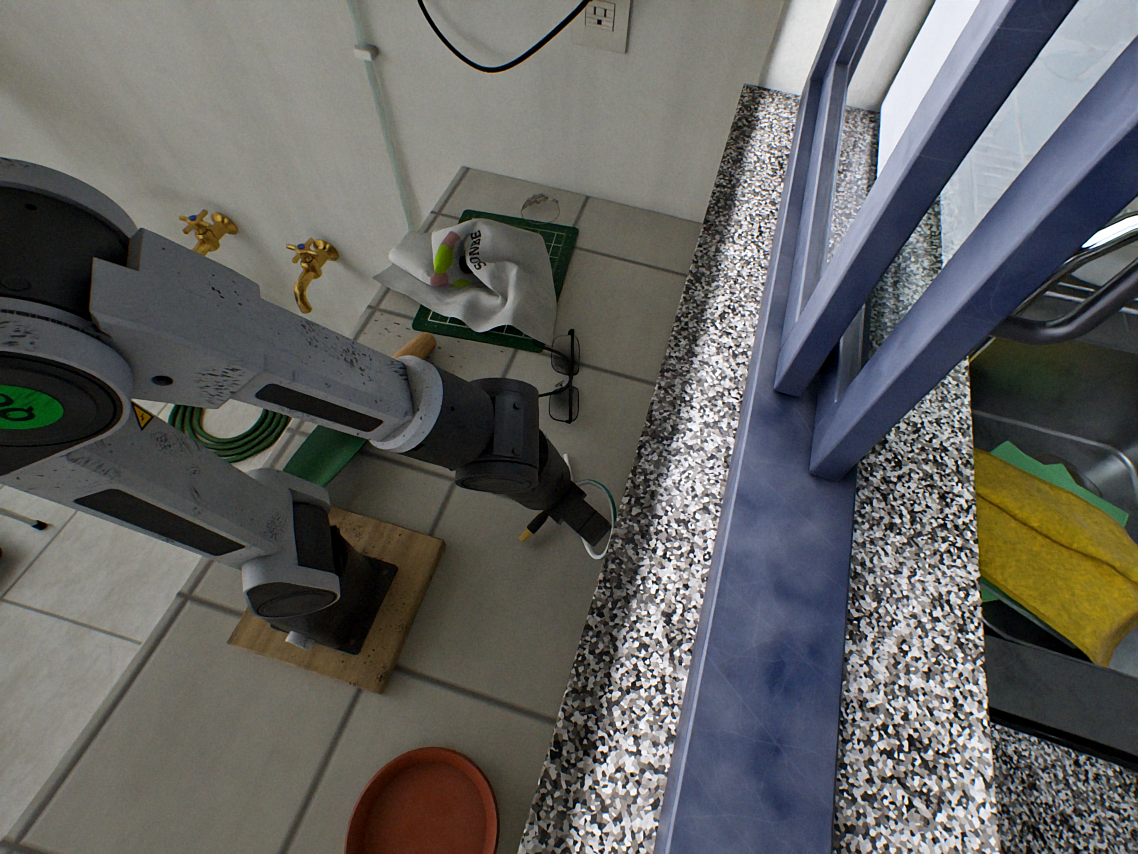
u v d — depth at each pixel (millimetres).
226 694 530
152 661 541
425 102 852
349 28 790
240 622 547
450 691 542
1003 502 752
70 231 216
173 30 877
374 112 892
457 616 577
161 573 1403
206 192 1169
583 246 849
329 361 284
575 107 792
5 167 213
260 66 883
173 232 1322
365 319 759
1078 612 688
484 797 493
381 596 563
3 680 1275
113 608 1357
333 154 987
